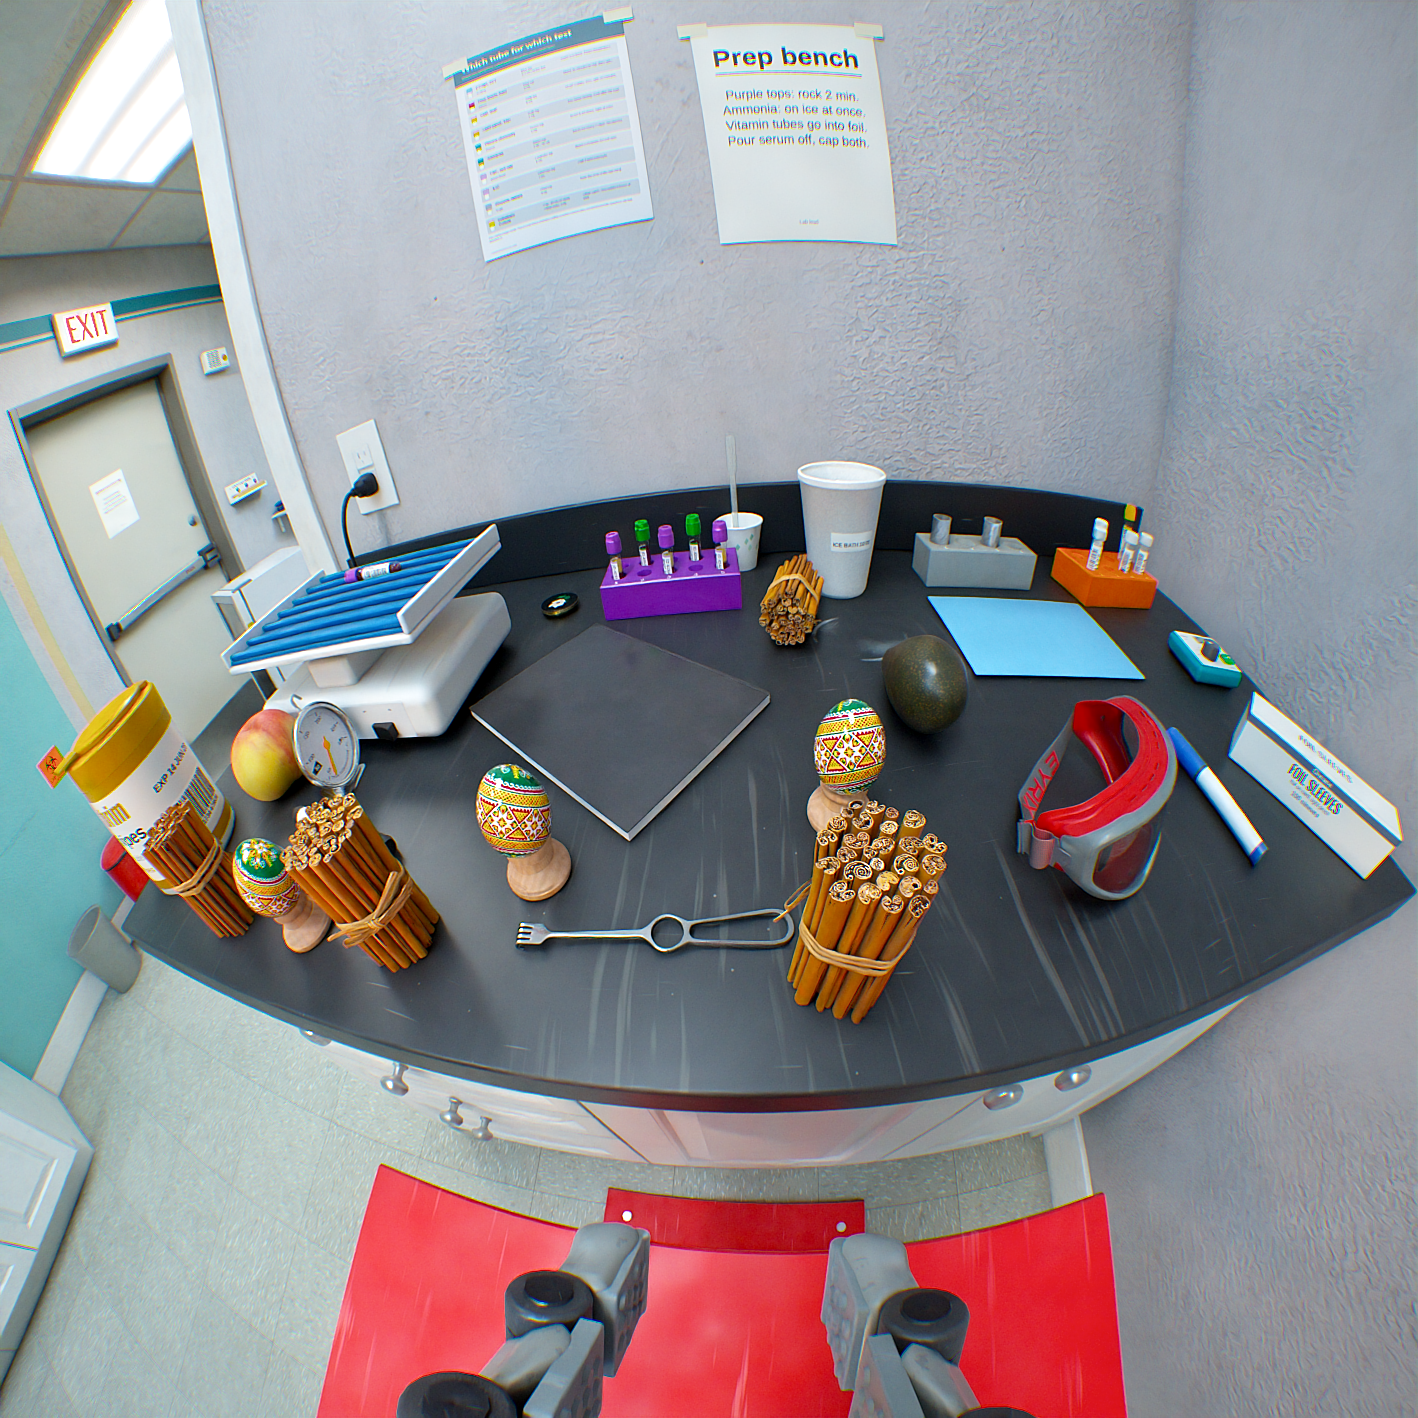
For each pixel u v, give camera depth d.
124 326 0.998
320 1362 0.468
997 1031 0.191
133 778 0.270
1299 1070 0.178
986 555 0.481
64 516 1.042
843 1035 0.210
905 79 0.236
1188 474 0.379
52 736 1.042
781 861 0.291
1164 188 0.193
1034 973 0.205
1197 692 0.320
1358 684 0.161
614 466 0.598
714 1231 0.727
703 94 0.294
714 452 0.574
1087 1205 0.134
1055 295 0.356
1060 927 0.218
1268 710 0.219
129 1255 0.485
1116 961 0.192
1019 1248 0.135
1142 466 0.448
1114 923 0.207
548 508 0.640
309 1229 0.710
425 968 0.267
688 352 0.500
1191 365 0.305
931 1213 0.665
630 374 0.523
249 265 0.389
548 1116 0.522
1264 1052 0.237
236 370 1.796
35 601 0.912
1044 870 0.246
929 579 0.514
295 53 0.191
